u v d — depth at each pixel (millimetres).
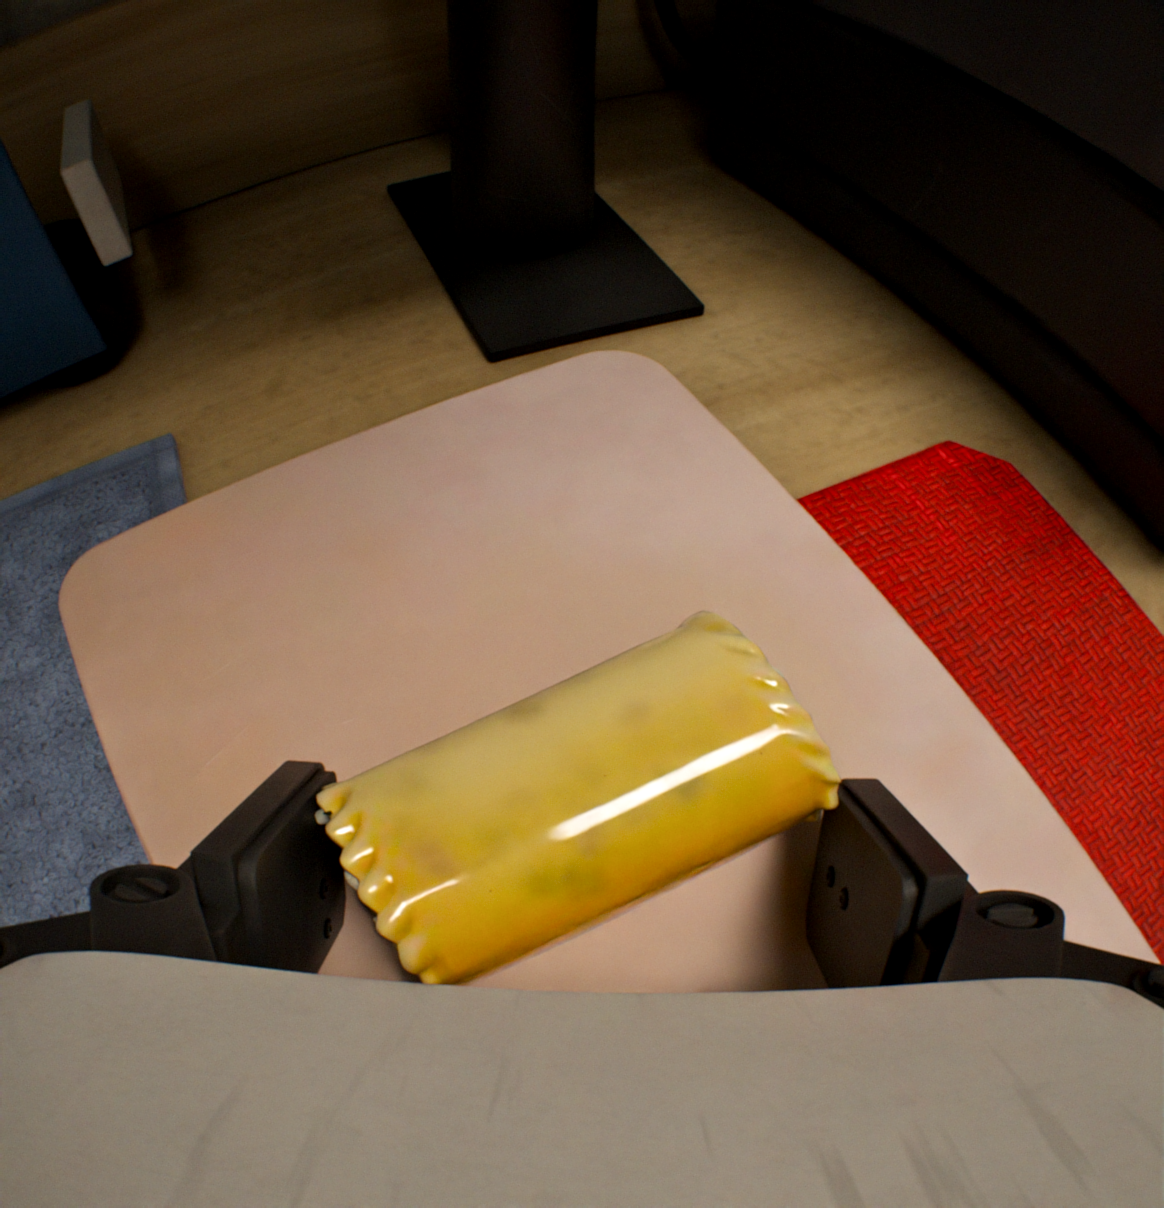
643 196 243
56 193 213
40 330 179
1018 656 164
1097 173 132
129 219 239
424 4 210
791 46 181
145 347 213
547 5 136
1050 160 139
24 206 145
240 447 193
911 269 203
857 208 208
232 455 192
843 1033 53
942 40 139
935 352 208
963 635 166
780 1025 55
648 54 264
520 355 205
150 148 217
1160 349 145
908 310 217
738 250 228
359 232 235
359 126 249
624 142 262
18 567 174
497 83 158
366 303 217
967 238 178
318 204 245
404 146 264
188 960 61
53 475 192
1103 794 149
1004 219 163
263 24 193
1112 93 112
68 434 198
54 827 145
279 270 227
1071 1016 53
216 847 93
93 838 144
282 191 252
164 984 56
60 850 143
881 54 158
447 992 60
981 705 159
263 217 243
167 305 222
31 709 157
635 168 252
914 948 91
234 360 208
